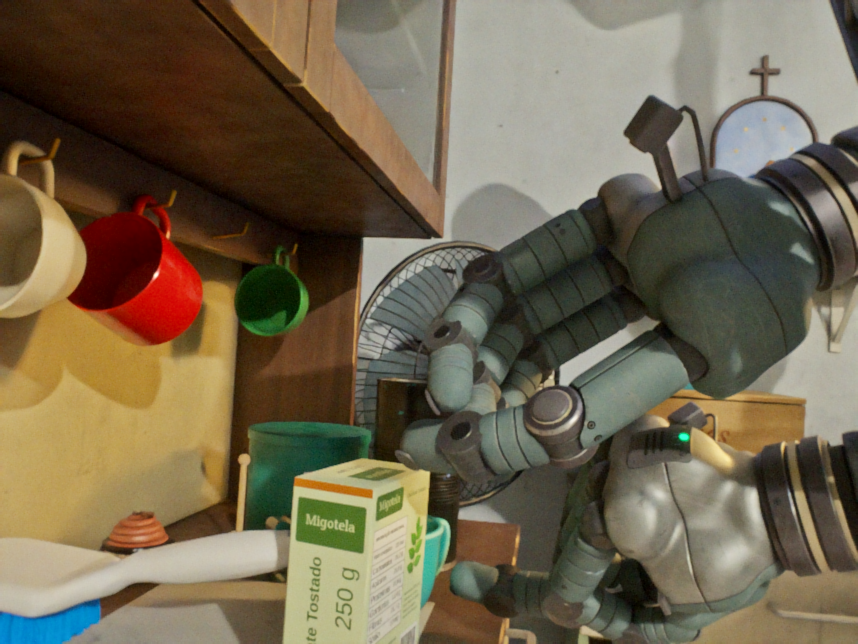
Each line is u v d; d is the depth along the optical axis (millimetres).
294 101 457
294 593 436
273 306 922
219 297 968
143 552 487
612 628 488
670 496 431
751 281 368
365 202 765
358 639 418
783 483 417
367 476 459
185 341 882
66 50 385
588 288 461
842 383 1373
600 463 482
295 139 539
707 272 367
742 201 381
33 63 406
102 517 728
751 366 380
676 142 1449
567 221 442
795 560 414
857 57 527
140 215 571
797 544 409
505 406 460
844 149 404
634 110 1466
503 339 455
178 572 470
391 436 753
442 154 955
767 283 368
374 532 424
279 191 732
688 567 424
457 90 1534
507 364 453
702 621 466
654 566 437
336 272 1008
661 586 434
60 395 655
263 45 371
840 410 1371
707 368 390
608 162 1471
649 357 382
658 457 440
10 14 342
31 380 616
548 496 1462
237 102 460
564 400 383
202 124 512
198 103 465
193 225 712
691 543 428
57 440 654
